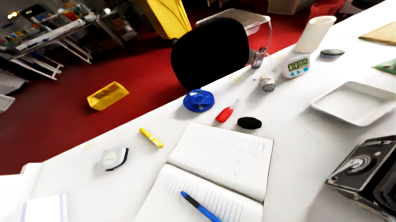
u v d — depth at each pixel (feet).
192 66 1.809
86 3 18.563
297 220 0.622
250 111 1.067
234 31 1.695
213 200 0.714
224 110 1.044
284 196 0.688
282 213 0.651
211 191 0.742
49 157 5.402
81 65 12.338
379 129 0.754
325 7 5.589
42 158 5.486
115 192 0.957
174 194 0.799
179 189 0.802
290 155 0.796
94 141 1.363
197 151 0.942
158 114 1.349
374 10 1.426
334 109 0.886
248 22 2.976
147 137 1.144
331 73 1.079
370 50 1.113
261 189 0.692
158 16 7.147
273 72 1.268
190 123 1.121
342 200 0.622
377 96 0.860
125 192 0.937
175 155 0.954
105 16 9.848
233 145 0.900
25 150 6.194
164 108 1.381
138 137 1.228
